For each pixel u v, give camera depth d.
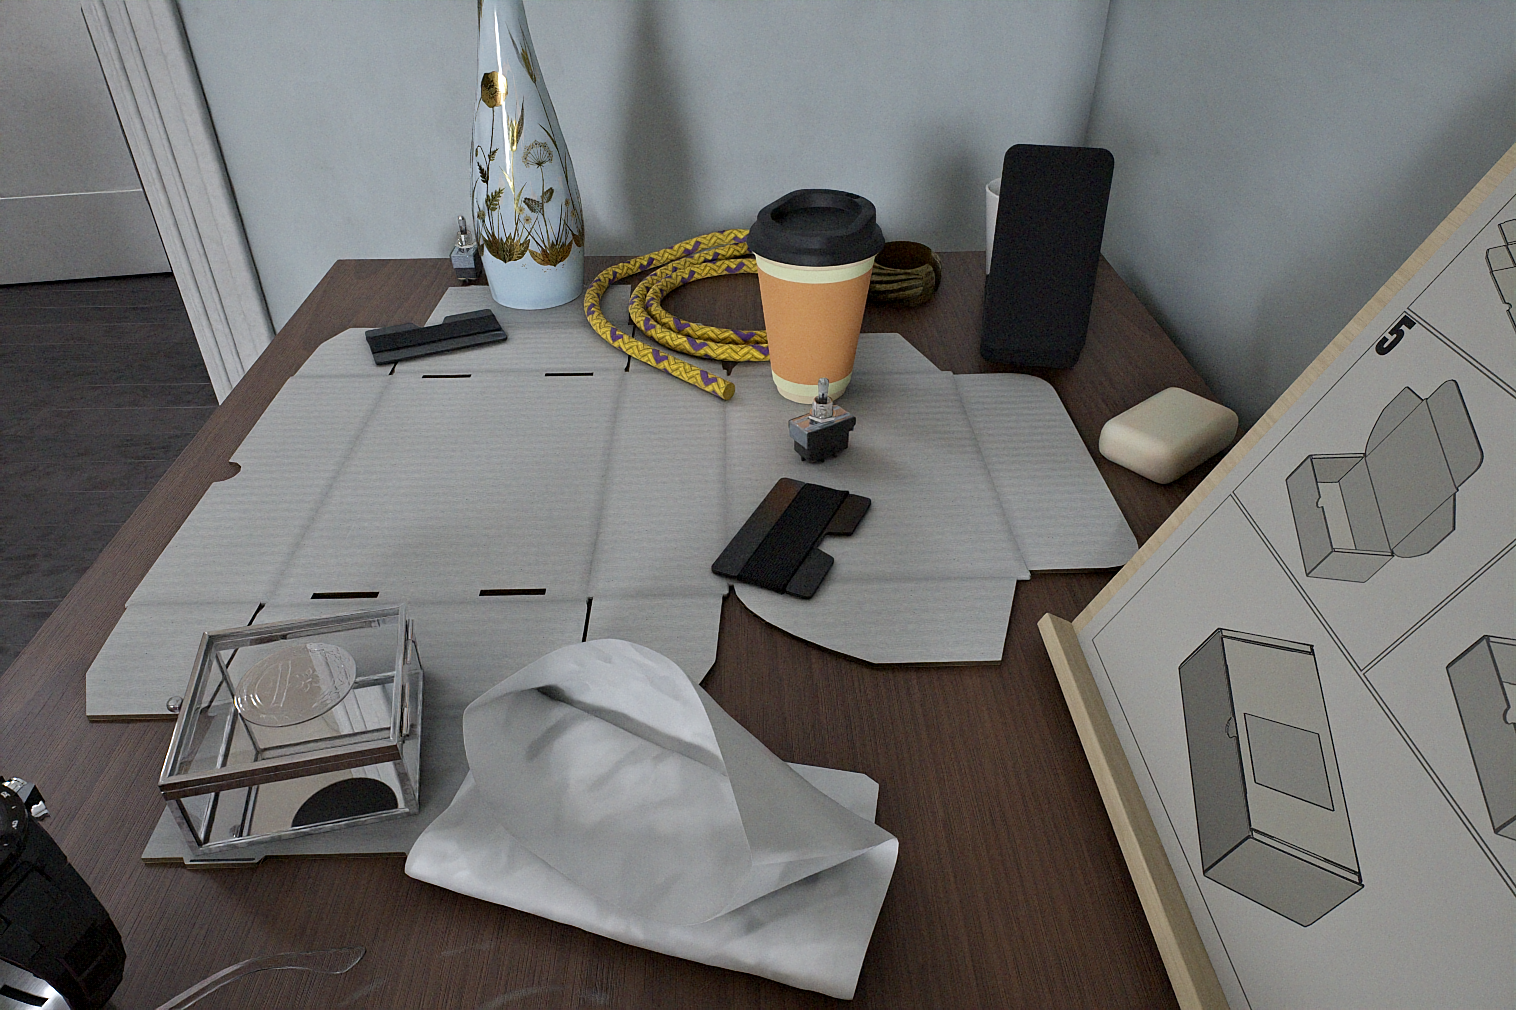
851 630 0.475
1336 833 0.310
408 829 0.386
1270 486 0.388
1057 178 0.627
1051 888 0.368
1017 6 0.898
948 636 0.472
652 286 0.789
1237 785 0.350
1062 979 0.340
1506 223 0.337
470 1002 0.335
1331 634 0.338
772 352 0.638
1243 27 0.666
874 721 0.434
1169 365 0.696
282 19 0.890
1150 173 0.817
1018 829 0.389
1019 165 0.629
